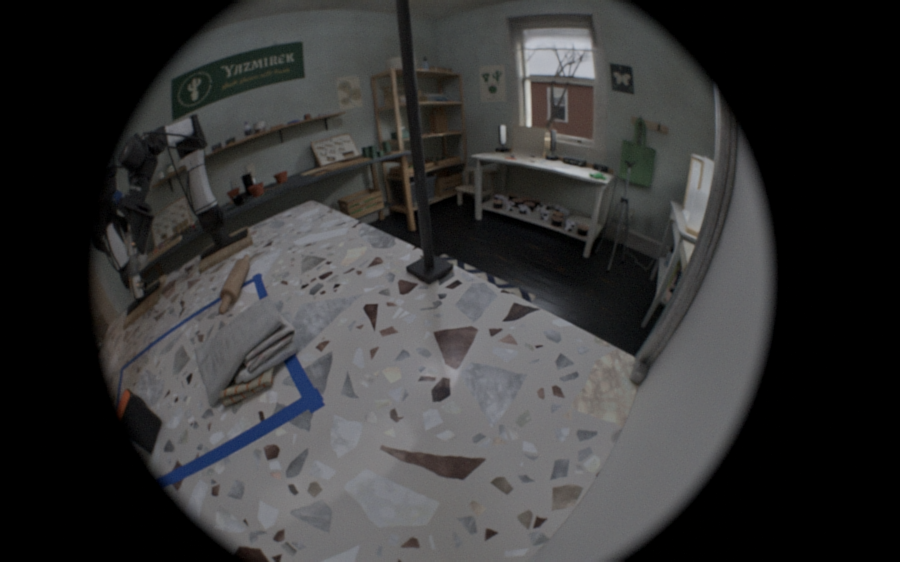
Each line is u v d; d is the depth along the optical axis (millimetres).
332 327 356
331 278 462
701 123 925
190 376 262
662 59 841
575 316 1513
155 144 222
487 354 300
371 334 341
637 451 113
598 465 161
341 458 199
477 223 2758
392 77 1976
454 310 369
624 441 154
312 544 112
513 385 259
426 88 2737
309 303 406
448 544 124
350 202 2404
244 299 429
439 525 141
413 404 252
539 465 179
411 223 2663
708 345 90
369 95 2302
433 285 421
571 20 1211
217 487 133
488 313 357
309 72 1717
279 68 1482
